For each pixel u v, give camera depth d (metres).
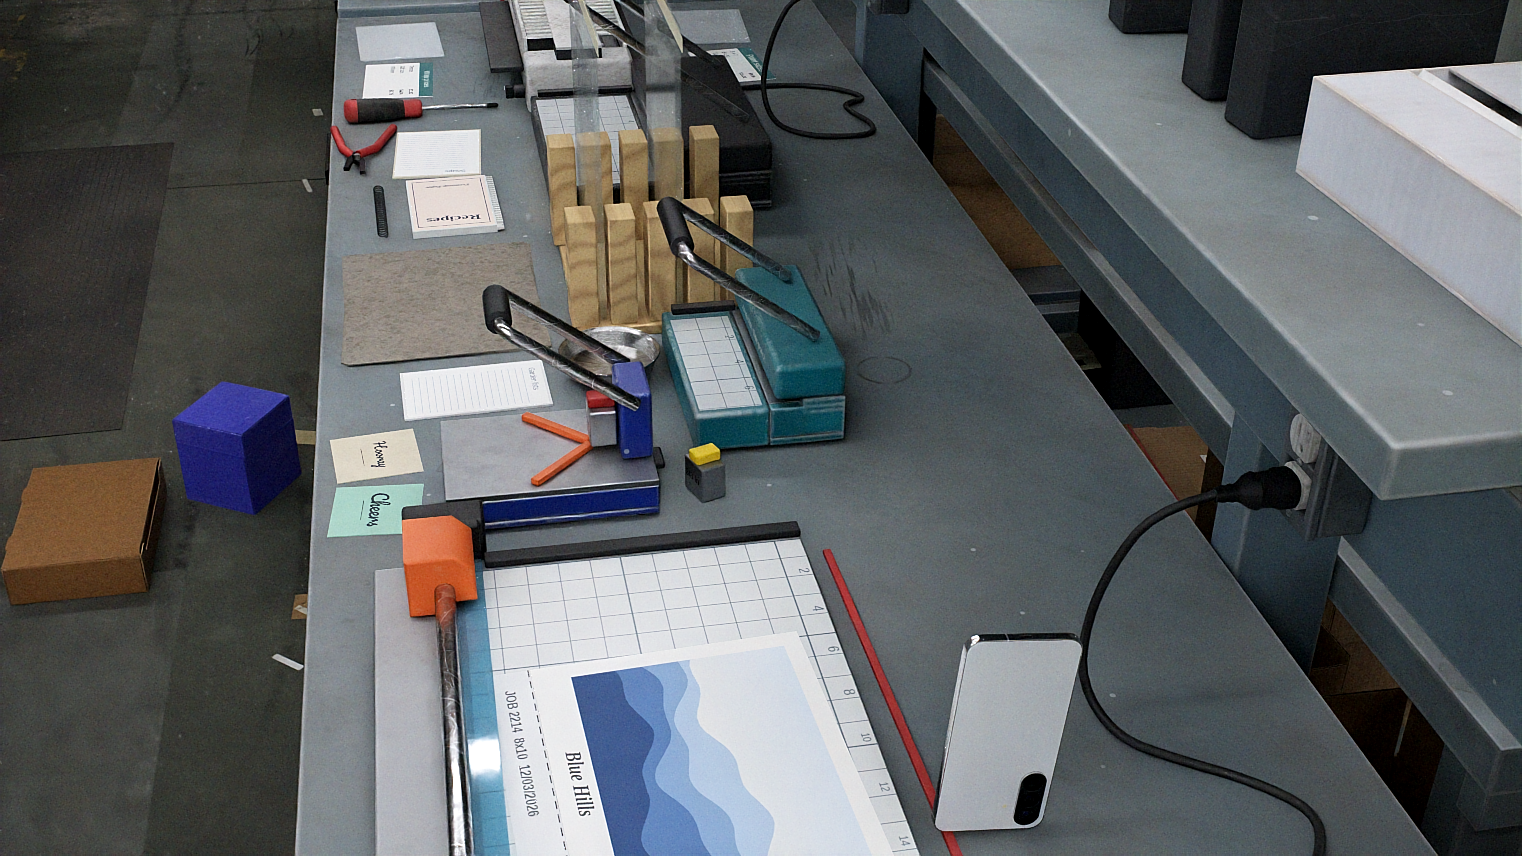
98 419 3.320
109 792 2.444
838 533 1.450
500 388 1.650
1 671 2.672
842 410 1.554
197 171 4.400
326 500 1.483
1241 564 1.409
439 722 1.198
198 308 3.741
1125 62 0.990
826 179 2.112
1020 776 1.125
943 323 1.785
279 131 4.646
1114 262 1.597
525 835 1.104
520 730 1.190
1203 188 0.831
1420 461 0.632
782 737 1.188
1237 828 1.155
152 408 3.370
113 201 4.215
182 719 2.581
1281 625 1.453
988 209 3.310
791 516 1.472
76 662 2.693
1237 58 0.889
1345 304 0.725
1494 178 0.717
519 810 1.123
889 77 2.494
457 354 1.705
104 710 2.596
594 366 1.671
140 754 2.513
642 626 1.294
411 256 1.897
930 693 1.272
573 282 1.712
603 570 1.355
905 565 1.412
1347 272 0.752
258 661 2.702
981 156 2.278
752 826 1.113
